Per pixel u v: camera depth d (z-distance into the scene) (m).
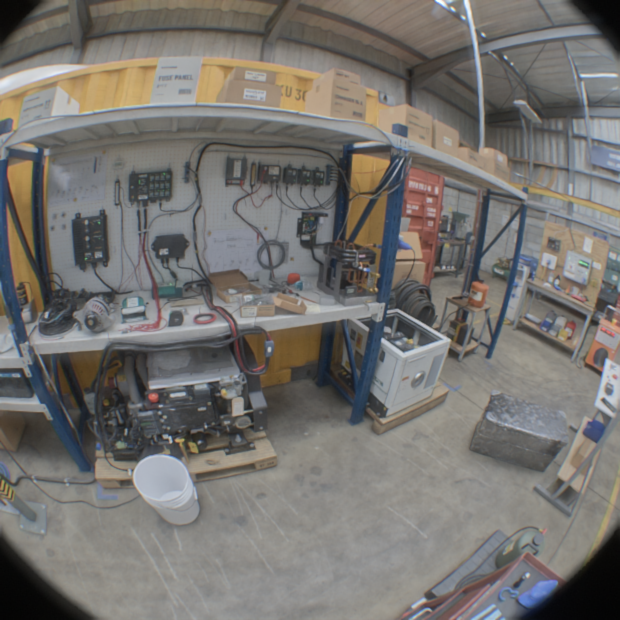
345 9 3.088
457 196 6.581
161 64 0.803
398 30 3.567
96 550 0.655
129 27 2.377
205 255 1.750
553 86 3.381
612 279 3.635
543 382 2.379
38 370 0.927
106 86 1.117
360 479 1.537
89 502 0.947
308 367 2.555
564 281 3.172
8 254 0.719
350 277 1.765
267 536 1.098
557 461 1.293
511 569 0.268
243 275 1.807
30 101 0.529
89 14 1.621
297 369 2.506
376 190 1.659
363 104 1.251
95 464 1.224
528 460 1.355
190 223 1.725
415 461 1.657
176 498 0.969
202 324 1.297
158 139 1.347
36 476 0.866
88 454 1.297
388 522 1.194
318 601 0.699
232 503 1.289
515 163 5.992
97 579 0.472
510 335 3.566
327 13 3.218
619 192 3.111
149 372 1.329
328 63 4.192
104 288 1.496
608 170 3.266
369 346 1.829
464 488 1.349
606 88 2.022
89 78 1.005
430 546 0.974
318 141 1.768
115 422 1.288
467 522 1.076
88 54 2.247
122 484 1.174
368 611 0.615
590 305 2.569
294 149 1.761
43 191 1.076
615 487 0.678
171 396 1.269
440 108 5.681
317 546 1.053
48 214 1.153
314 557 0.981
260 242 1.888
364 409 2.037
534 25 1.804
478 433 1.642
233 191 1.692
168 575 0.704
